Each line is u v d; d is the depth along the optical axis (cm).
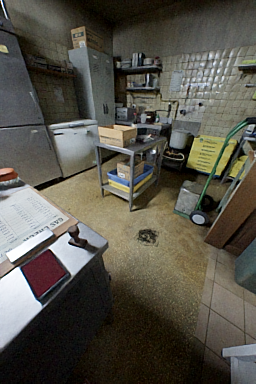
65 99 229.8
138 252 117.7
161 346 72.6
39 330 23.6
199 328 79.1
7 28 113.6
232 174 214.4
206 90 217.9
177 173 256.0
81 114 254.3
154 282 98.5
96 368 65.8
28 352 23.3
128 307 85.9
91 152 242.4
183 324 80.2
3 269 25.6
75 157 218.5
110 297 54.6
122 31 245.0
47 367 31.3
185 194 146.5
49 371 33.0
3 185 50.4
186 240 130.1
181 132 233.2
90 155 243.0
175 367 67.0
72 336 36.9
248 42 172.3
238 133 220.9
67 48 205.6
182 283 98.6
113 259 111.6
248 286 94.0
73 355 43.2
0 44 113.7
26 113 144.5
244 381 55.9
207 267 109.3
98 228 138.1
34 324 21.1
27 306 21.5
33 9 163.0
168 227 142.9
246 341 75.4
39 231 33.1
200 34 192.5
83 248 30.0
